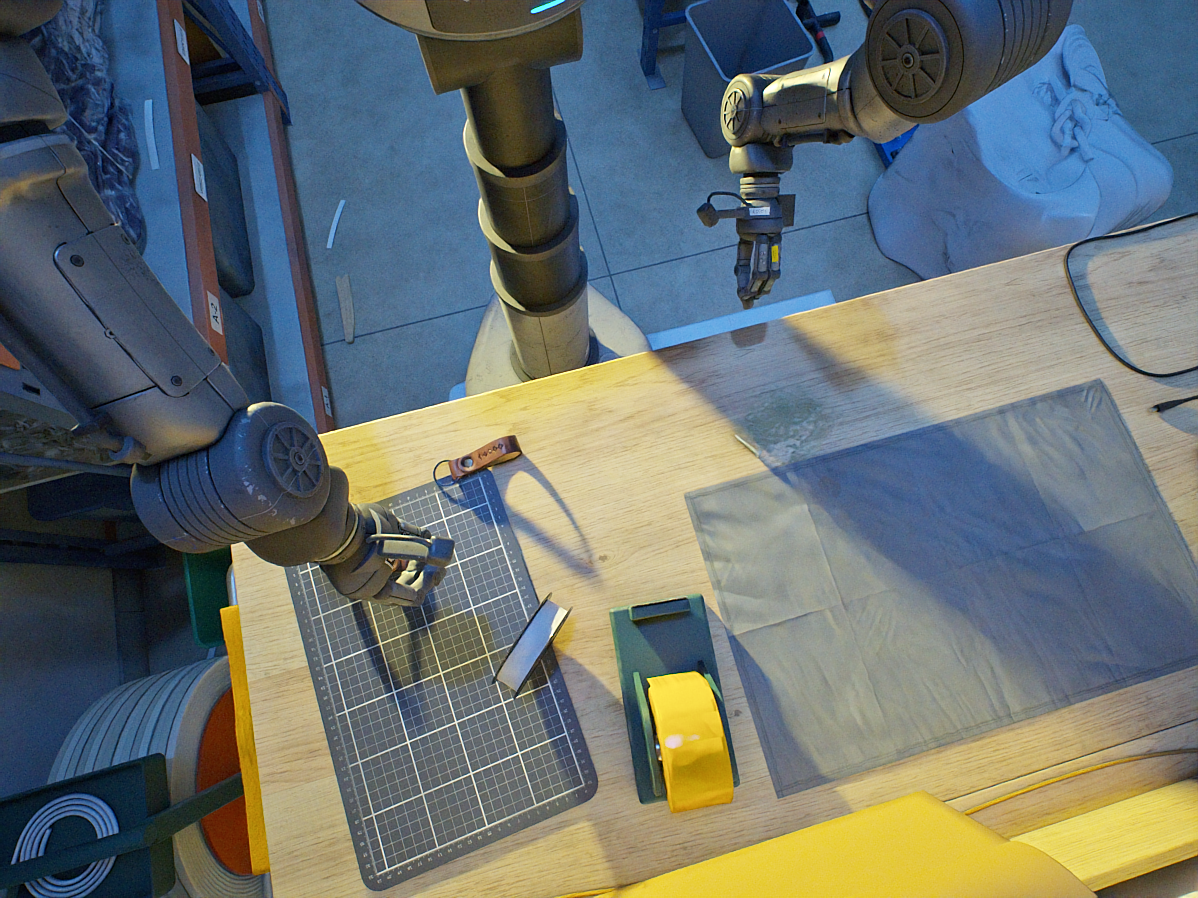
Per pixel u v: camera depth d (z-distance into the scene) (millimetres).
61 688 1154
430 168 1714
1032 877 206
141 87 1111
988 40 334
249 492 261
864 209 1699
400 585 384
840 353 728
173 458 267
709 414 706
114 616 1324
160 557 1432
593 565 661
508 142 631
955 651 643
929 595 657
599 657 638
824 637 645
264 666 631
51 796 821
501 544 664
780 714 625
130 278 241
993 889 205
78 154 227
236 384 279
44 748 1090
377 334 1585
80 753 906
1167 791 603
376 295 1613
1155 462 699
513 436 675
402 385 1551
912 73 369
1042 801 609
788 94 510
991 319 741
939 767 615
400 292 1617
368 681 627
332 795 602
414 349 1576
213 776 949
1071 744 622
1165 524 680
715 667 618
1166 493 690
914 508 681
